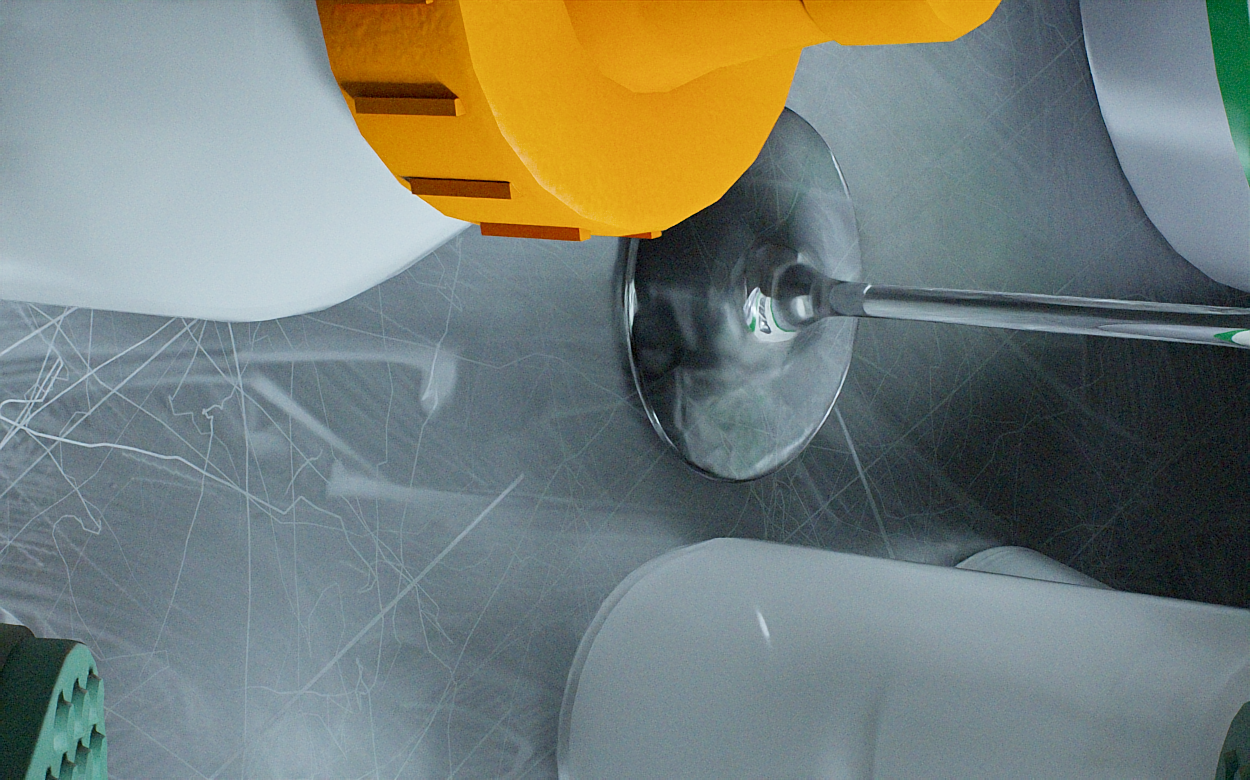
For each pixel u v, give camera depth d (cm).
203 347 46.2
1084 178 65.6
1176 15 62.9
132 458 45.3
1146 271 67.9
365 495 49.2
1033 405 64.7
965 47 61.6
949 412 62.2
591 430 53.4
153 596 45.8
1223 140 63.7
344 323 48.5
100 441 44.8
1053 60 64.2
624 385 54.0
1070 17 64.6
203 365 46.2
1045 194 64.4
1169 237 67.8
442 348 50.3
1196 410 70.1
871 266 59.6
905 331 60.7
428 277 49.9
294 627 48.1
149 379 45.4
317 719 48.7
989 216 62.8
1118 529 67.8
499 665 52.0
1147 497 68.7
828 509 59.1
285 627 48.0
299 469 48.0
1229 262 67.6
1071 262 65.4
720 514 56.5
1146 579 68.9
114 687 45.3
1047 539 65.5
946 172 61.4
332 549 48.7
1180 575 70.1
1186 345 69.5
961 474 62.7
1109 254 66.6
